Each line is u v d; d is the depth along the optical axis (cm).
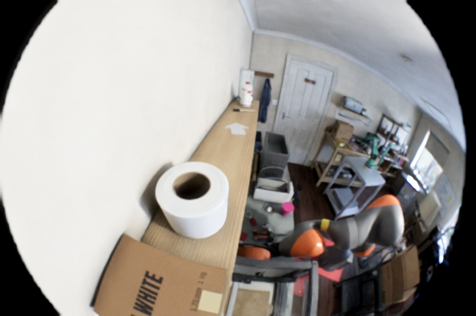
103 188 16.9
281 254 52.7
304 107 224.1
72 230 9.5
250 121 84.0
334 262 67.5
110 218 18.1
